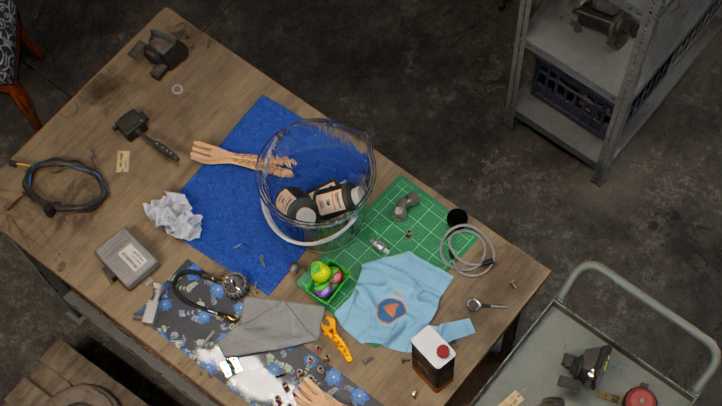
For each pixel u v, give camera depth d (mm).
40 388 3390
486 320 2722
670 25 3344
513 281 2738
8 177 2868
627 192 3738
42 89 3895
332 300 2740
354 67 3915
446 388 2663
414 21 3979
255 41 3955
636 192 3738
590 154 3652
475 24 3972
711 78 3888
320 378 2673
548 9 3367
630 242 3675
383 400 2654
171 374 3331
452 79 3895
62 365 3391
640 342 3555
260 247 2789
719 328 3569
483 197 3736
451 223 2784
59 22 3990
